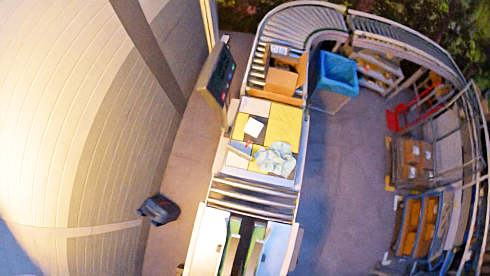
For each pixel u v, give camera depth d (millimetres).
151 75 1329
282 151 1198
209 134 2133
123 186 1247
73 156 721
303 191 1925
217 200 1112
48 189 534
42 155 496
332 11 1719
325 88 1760
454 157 1197
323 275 1610
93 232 893
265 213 1085
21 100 306
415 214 1483
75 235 711
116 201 1169
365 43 1574
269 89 1255
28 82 327
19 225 233
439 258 899
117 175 1156
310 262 1673
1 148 177
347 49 2136
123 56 945
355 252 1670
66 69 553
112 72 896
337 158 2032
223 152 1305
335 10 1729
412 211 1564
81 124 751
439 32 916
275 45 1346
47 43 364
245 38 2616
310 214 1844
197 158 2047
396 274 1459
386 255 1602
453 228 755
